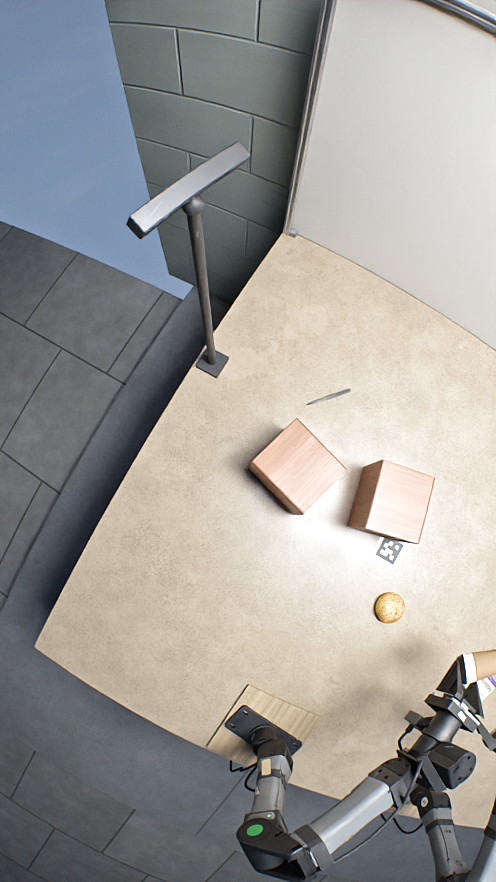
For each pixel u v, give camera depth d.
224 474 0.903
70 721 1.400
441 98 0.458
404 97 0.494
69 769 1.349
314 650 0.837
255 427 0.923
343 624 0.849
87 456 1.610
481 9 0.269
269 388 0.940
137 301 1.900
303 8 0.429
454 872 0.424
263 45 0.542
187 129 0.864
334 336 0.969
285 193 0.953
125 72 0.720
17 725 1.378
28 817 1.388
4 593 1.632
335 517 0.892
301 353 0.958
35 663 1.443
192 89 0.722
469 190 0.603
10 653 1.445
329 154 0.710
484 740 0.523
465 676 0.611
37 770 1.461
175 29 0.556
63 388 1.813
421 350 0.970
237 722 0.783
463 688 0.816
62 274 1.925
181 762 1.384
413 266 0.896
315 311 0.980
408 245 0.841
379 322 0.980
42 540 1.542
